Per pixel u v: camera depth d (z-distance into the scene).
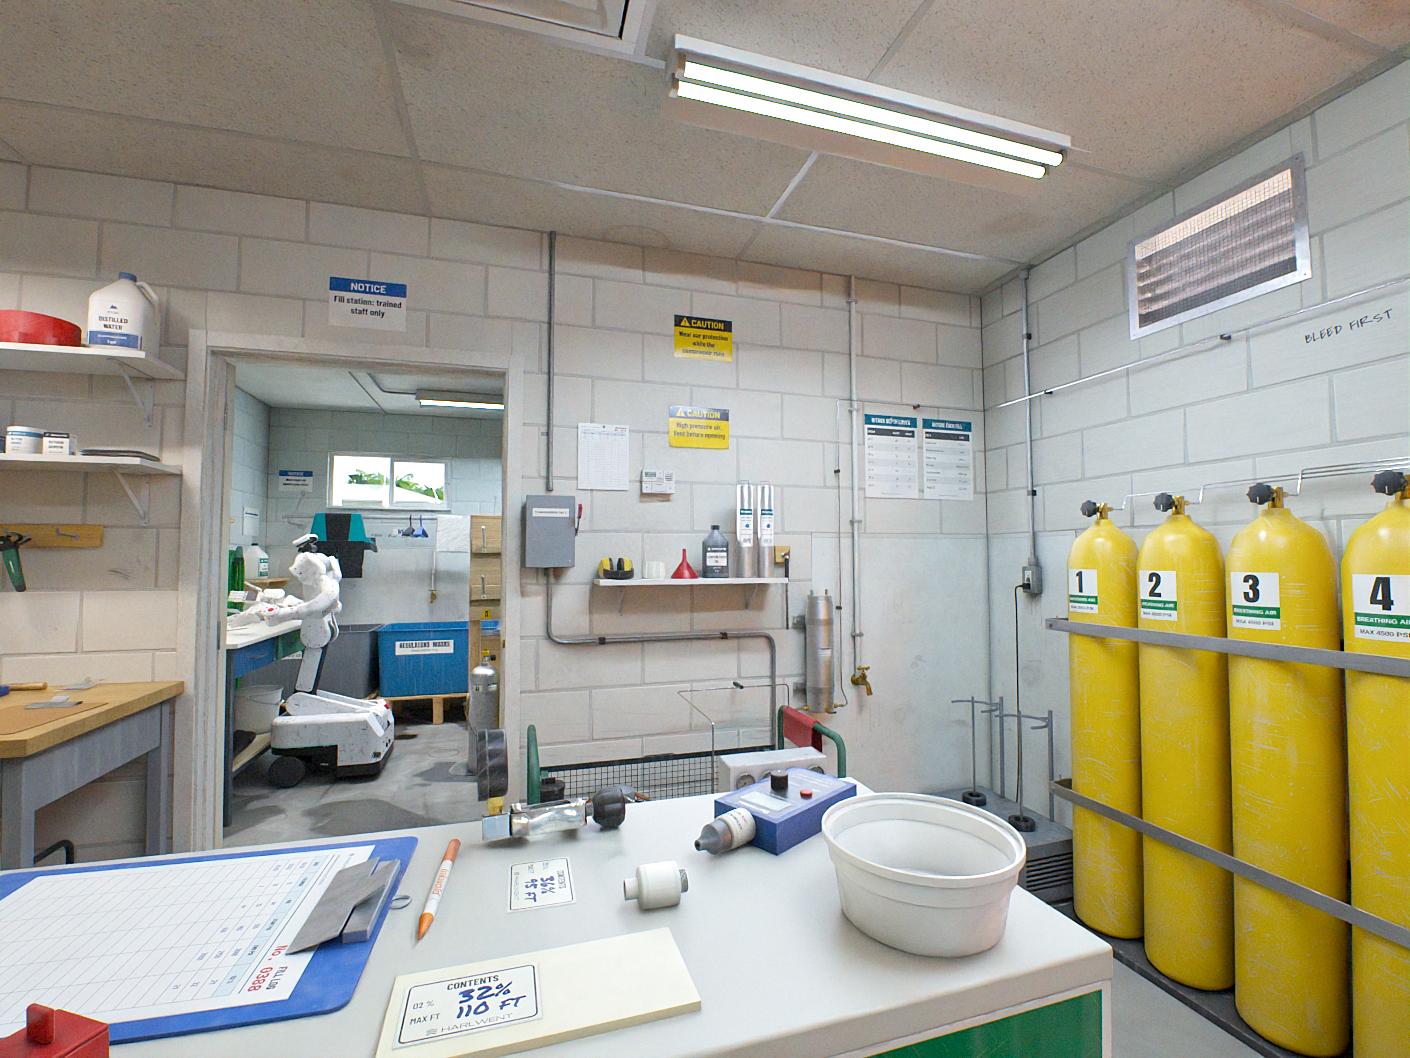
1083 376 2.460
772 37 1.496
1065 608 2.529
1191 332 2.054
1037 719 2.487
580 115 1.764
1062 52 1.533
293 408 5.197
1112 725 2.057
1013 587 2.800
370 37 1.483
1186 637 1.787
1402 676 1.339
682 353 2.553
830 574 2.706
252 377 4.294
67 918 0.421
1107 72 1.595
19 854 1.346
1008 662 2.823
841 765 1.999
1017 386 2.792
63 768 1.489
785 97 1.583
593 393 2.440
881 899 0.399
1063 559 2.542
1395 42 1.472
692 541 2.530
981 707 2.910
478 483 5.617
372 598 5.315
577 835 0.571
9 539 1.824
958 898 0.380
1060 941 0.406
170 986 0.356
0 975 0.360
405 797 3.372
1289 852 1.548
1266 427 1.840
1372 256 1.597
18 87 1.604
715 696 2.531
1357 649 1.423
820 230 2.397
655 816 0.613
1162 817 1.852
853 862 0.406
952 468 2.919
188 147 1.871
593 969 0.373
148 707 1.849
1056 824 2.454
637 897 0.447
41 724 1.440
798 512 2.677
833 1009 0.347
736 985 0.368
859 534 2.756
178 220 2.048
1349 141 1.640
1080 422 2.473
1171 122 1.779
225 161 1.943
